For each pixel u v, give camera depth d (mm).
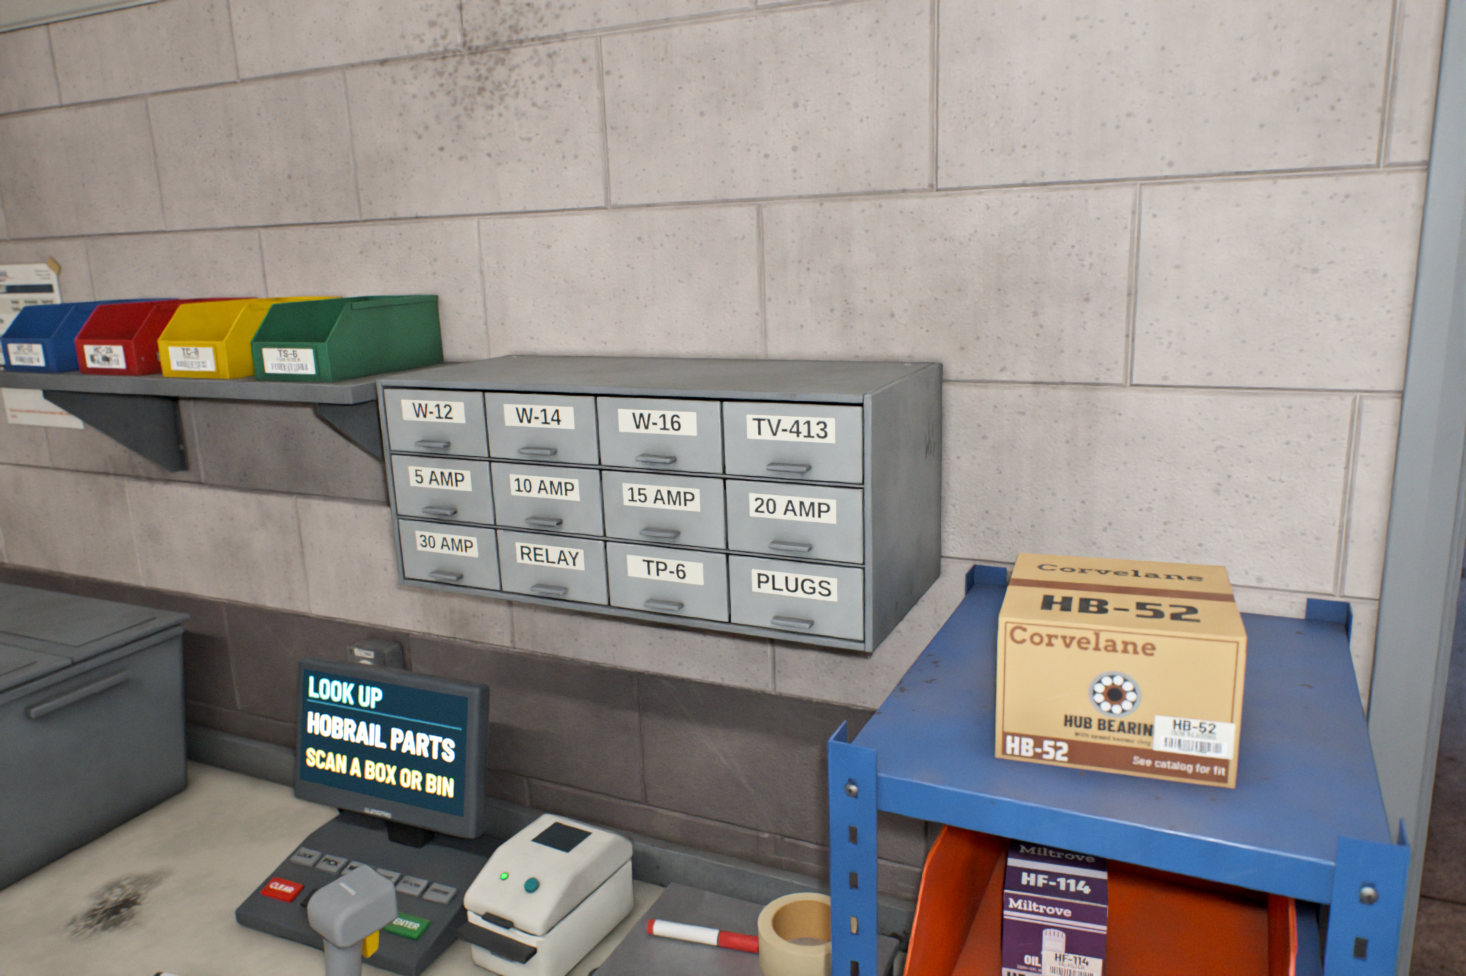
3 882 1477
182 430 1692
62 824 1545
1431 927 2683
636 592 1073
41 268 1758
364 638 1617
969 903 1026
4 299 1821
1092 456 1079
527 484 1103
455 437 1132
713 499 1008
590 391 1041
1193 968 974
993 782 735
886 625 1002
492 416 1104
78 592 1922
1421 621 971
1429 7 878
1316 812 684
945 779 742
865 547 949
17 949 1350
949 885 940
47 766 1512
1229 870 658
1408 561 964
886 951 1188
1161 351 1028
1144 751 731
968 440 1132
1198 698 710
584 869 1271
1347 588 1003
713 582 1029
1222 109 960
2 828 1465
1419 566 961
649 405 1016
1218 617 727
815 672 1280
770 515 985
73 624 1653
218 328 1425
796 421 952
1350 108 918
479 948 1268
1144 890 1090
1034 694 748
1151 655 714
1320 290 958
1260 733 792
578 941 1272
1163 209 1000
